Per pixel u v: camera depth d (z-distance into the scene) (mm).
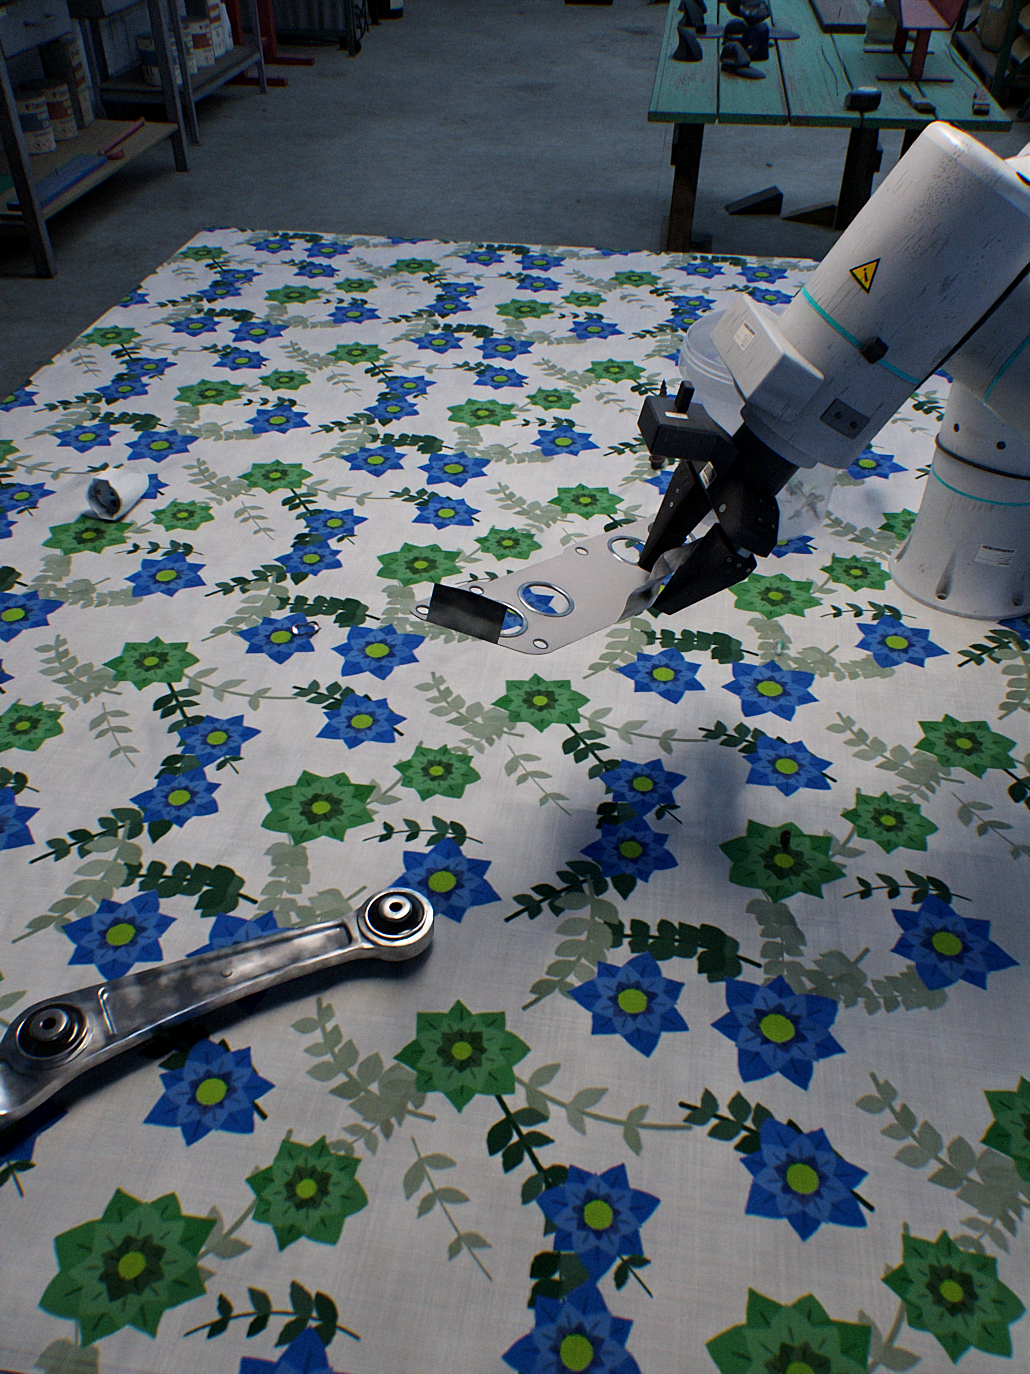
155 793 969
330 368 1645
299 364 1655
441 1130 732
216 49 5722
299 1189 702
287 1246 675
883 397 727
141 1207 693
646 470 1412
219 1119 738
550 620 805
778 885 891
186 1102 747
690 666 1107
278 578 1224
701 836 932
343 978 822
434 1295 654
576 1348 633
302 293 1874
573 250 2041
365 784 978
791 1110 743
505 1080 759
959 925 862
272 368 1644
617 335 1742
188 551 1265
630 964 833
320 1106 745
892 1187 704
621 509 1339
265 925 860
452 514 1329
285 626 1156
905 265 682
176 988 787
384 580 1221
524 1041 782
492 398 1570
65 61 4621
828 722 1043
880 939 851
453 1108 744
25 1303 651
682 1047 779
